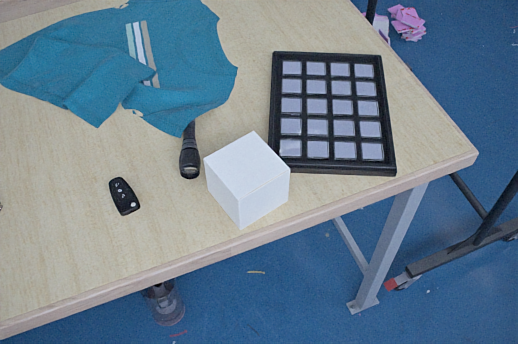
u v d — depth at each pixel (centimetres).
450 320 159.8
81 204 89.6
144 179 92.6
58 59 110.6
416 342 156.0
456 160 94.4
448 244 175.6
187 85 105.9
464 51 233.0
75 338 158.1
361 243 176.5
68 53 110.6
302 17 118.7
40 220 87.8
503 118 208.9
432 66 227.2
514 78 222.6
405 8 245.0
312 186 91.2
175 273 84.7
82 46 111.4
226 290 167.2
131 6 121.9
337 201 89.5
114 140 98.0
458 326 158.6
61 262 83.1
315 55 107.9
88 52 110.1
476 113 210.6
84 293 80.2
